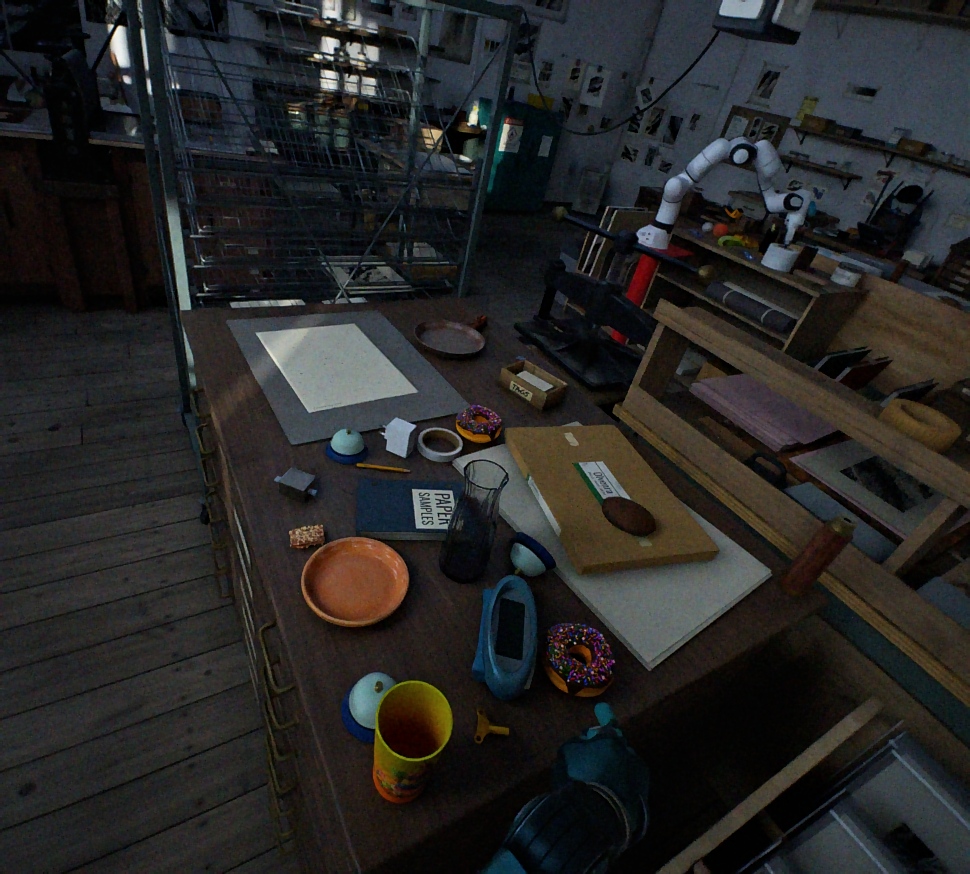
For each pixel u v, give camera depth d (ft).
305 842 3.289
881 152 16.345
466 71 19.743
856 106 16.694
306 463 3.385
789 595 3.202
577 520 3.236
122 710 4.757
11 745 4.388
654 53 22.350
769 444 4.574
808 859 2.142
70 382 8.318
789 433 4.598
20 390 7.962
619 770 1.694
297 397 3.915
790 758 3.951
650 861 4.539
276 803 3.418
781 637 3.395
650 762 3.984
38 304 9.991
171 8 14.945
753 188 19.776
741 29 3.098
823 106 17.464
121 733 4.610
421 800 2.007
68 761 4.375
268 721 3.067
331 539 2.926
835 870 2.066
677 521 3.395
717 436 4.568
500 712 2.325
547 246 19.348
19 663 4.912
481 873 1.352
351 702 2.160
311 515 3.041
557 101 22.151
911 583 3.481
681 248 10.826
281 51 16.477
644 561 3.092
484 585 2.857
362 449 3.491
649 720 2.961
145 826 4.130
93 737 4.549
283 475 3.126
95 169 8.905
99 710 4.724
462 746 2.186
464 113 20.471
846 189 17.293
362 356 4.567
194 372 5.359
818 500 3.697
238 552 4.089
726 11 3.122
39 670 4.897
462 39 19.043
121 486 6.814
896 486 4.300
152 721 4.727
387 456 3.581
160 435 7.704
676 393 5.088
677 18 21.249
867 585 3.252
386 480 3.269
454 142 20.969
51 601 5.442
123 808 4.195
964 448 7.515
